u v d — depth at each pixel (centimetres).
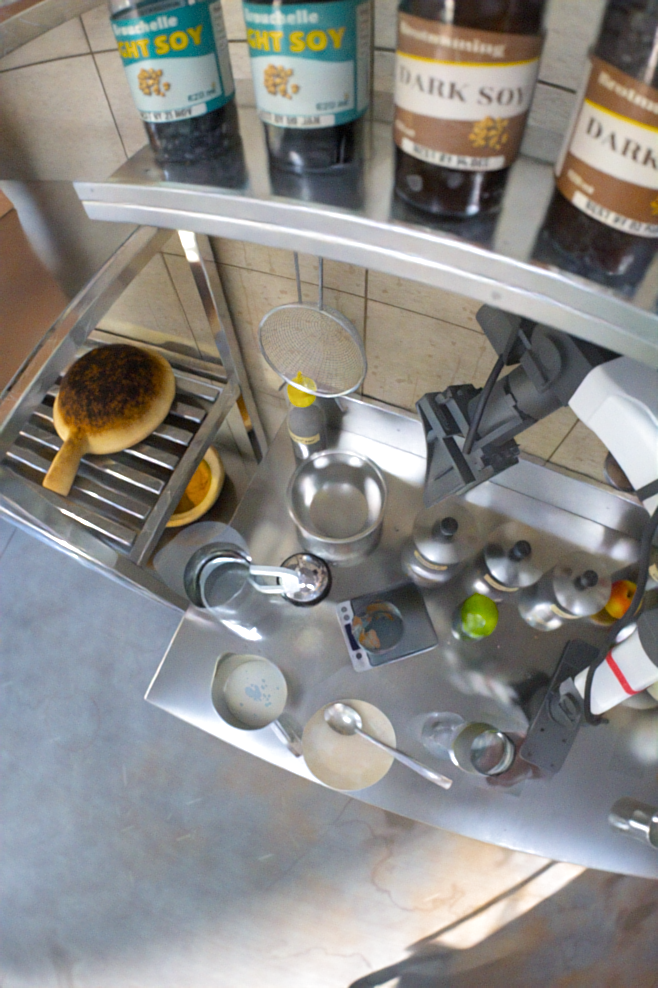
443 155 21.0
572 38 22.8
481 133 19.4
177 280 68.0
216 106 25.5
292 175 27.1
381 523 78.1
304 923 117.9
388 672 69.0
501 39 14.7
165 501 73.9
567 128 18.6
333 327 65.0
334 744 64.9
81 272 44.7
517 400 44.3
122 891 122.0
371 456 82.9
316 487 80.0
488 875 121.2
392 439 81.3
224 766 139.4
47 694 148.9
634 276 22.9
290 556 75.1
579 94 16.4
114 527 72.3
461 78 16.9
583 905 112.9
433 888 120.9
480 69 16.3
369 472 76.9
